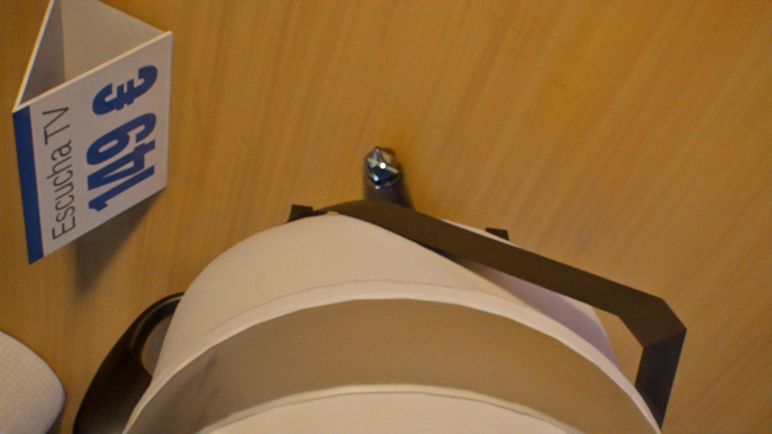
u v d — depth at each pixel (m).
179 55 0.264
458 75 0.233
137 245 0.326
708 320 0.251
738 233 0.230
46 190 0.266
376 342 0.141
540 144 0.236
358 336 0.142
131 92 0.264
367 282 0.153
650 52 0.210
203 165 0.288
